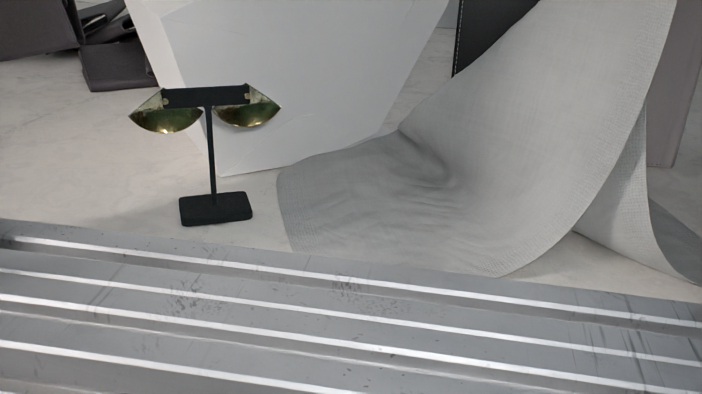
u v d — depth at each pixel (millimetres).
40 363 221
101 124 523
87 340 222
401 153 471
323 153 446
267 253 277
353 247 360
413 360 223
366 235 372
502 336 232
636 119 319
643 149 328
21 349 220
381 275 264
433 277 264
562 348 226
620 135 324
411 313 242
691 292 333
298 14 406
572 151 348
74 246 279
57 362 220
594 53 342
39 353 219
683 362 223
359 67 439
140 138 499
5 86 604
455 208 403
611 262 356
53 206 394
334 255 351
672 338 234
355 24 424
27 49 650
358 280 262
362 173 435
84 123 524
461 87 393
